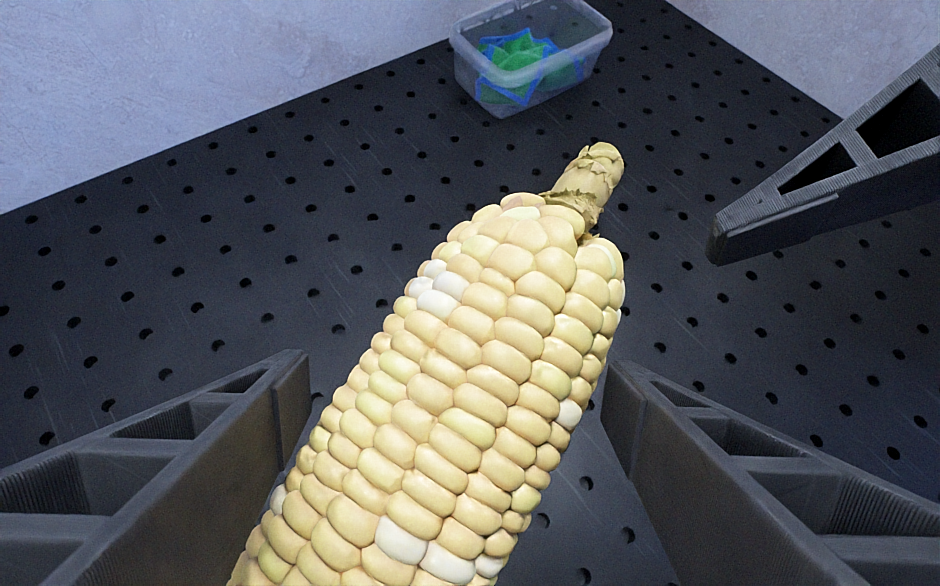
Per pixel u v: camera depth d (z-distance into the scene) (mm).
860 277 533
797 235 93
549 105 641
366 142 590
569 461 420
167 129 551
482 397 79
